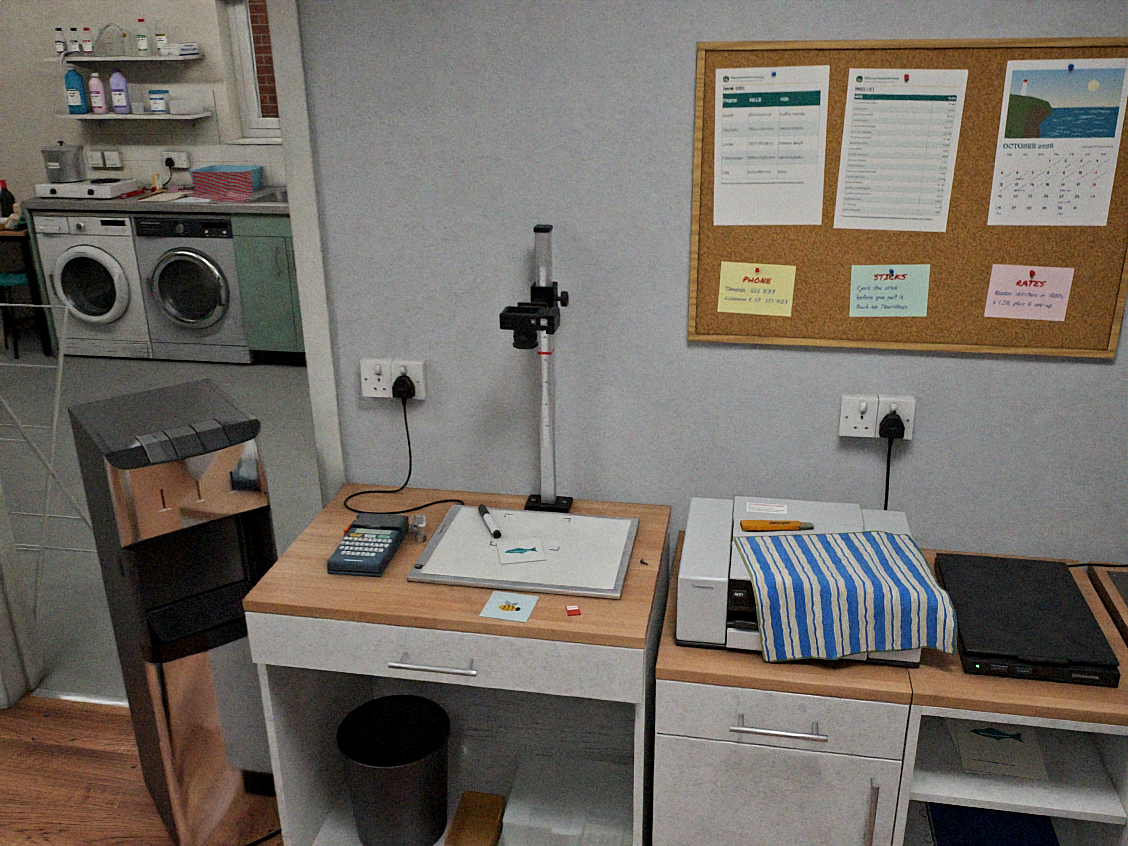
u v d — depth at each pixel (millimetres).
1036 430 2102
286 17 2068
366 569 2023
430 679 1940
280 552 3773
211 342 5781
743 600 1831
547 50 2011
